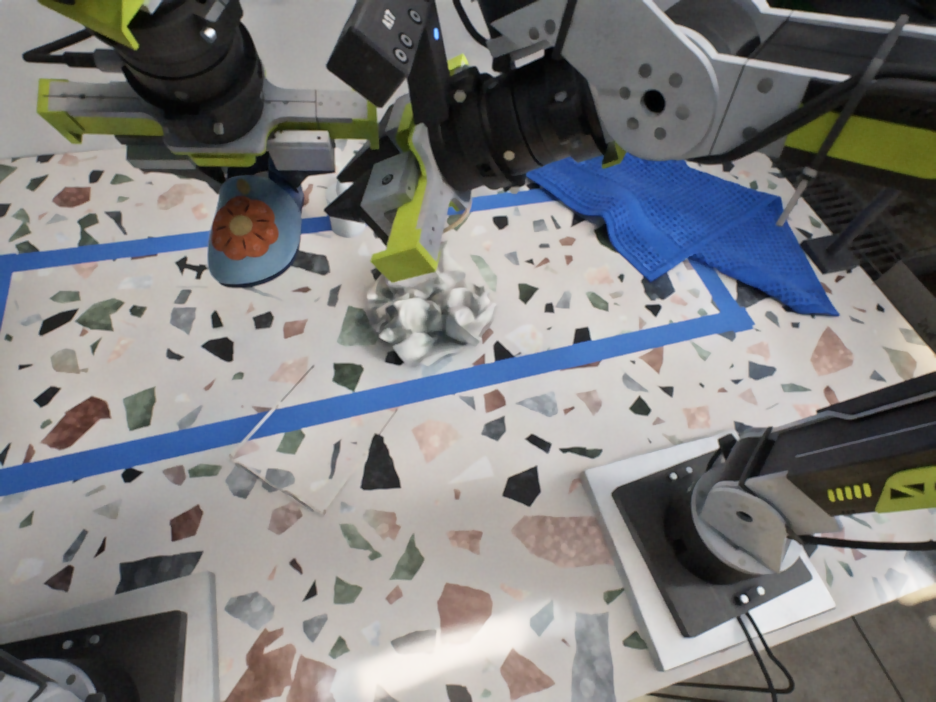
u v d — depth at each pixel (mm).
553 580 499
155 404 558
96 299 620
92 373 570
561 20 232
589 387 615
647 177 811
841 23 218
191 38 220
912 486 279
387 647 458
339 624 464
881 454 281
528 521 527
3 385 554
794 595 493
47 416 541
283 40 698
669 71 217
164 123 263
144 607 443
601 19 220
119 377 570
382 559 496
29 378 561
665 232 747
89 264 646
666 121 231
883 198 663
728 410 615
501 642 468
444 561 500
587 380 620
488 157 297
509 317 659
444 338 632
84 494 503
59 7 200
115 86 296
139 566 475
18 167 720
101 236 670
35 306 608
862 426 319
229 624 457
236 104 269
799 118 194
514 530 521
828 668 1199
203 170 351
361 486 531
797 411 622
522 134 290
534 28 243
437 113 300
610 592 498
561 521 529
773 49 212
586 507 539
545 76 269
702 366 645
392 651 457
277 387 580
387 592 481
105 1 193
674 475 523
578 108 262
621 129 248
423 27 249
